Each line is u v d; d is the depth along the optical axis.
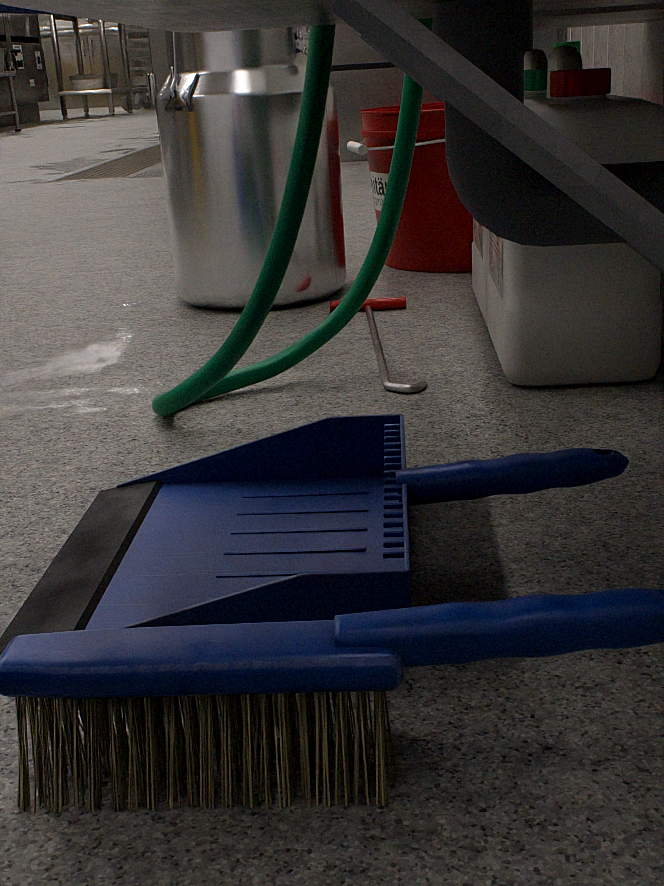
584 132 0.865
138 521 0.696
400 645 0.417
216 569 0.626
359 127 3.298
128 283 1.552
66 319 1.338
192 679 0.418
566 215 0.535
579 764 0.442
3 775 0.457
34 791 0.432
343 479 0.753
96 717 0.432
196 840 0.411
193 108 1.241
